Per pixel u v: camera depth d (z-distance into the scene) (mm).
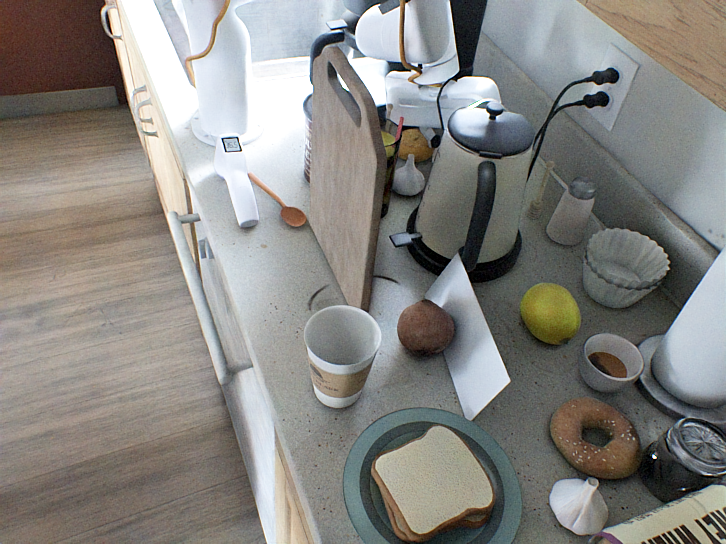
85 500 1676
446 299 936
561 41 1167
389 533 727
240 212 1031
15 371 1911
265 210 1092
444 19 944
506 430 844
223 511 1679
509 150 886
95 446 1773
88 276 2171
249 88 1168
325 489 770
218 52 1087
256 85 1348
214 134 1200
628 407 885
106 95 2782
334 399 826
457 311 908
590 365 857
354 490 755
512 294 1008
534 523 766
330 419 832
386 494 736
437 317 868
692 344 833
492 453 802
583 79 1042
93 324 2042
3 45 2537
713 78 510
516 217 983
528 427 850
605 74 1047
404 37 950
